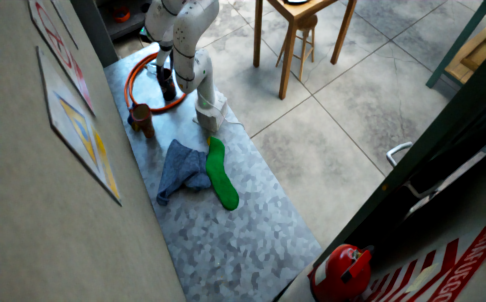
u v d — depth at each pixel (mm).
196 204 921
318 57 2684
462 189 1071
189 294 779
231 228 875
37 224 187
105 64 1372
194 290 784
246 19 3040
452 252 573
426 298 489
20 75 268
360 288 824
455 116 563
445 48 2706
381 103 2357
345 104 2361
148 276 446
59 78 395
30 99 268
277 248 839
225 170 986
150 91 1200
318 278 1040
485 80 491
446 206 1056
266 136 2206
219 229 874
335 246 1291
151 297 408
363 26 2922
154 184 963
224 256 831
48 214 208
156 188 955
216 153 1007
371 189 1944
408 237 1192
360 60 2648
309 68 2606
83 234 257
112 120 843
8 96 224
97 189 366
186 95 1182
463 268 464
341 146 2139
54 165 258
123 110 1146
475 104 526
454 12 3012
